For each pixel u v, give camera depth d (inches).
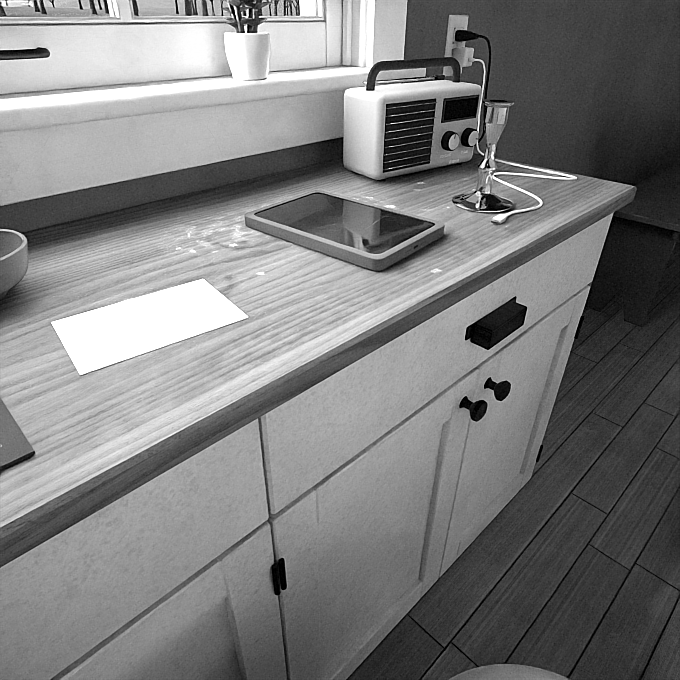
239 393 15.08
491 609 41.66
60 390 15.14
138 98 25.25
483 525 42.94
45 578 13.23
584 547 46.55
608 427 59.93
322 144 37.34
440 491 31.97
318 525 23.41
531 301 29.86
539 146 61.19
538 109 57.47
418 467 29.01
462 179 34.19
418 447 27.87
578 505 50.46
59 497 11.88
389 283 21.18
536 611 41.54
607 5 59.06
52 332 17.82
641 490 52.10
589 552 46.10
